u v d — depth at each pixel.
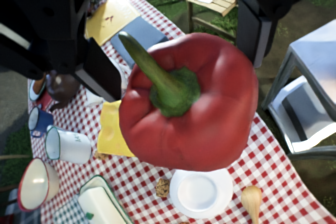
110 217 0.312
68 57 0.057
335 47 0.366
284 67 0.526
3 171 1.717
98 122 0.439
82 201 0.323
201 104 0.073
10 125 1.996
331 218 0.231
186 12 1.418
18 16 0.052
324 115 0.659
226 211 0.292
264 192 0.280
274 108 0.857
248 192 0.276
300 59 0.397
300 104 0.721
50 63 0.062
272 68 1.060
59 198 0.421
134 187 0.361
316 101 0.691
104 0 0.645
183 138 0.070
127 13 0.531
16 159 1.713
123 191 0.366
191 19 1.204
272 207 0.264
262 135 0.314
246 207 0.271
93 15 0.617
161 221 0.322
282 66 0.532
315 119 0.672
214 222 0.292
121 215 0.346
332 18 1.001
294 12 1.107
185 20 1.391
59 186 0.433
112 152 0.280
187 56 0.086
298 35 1.048
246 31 0.075
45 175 0.464
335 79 0.345
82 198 0.325
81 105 0.478
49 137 0.349
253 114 0.079
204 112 0.069
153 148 0.076
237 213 0.284
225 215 0.290
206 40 0.082
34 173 0.440
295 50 0.402
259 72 1.083
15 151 1.755
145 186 0.355
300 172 0.823
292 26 1.082
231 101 0.067
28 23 0.055
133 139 0.081
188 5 1.089
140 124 0.082
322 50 0.374
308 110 0.698
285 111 0.831
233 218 0.283
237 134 0.067
